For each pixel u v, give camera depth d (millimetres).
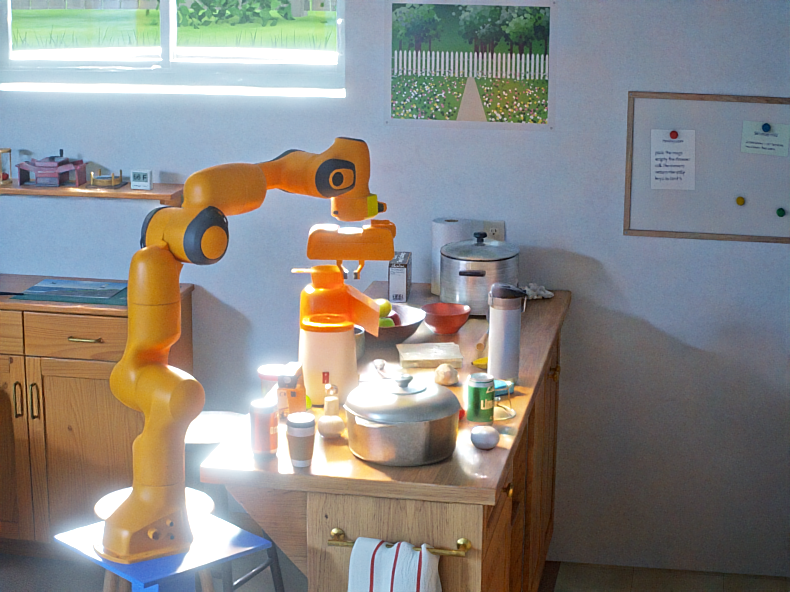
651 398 5211
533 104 5069
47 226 5491
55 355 5131
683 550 5307
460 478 3430
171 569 3251
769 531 5234
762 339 5095
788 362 5095
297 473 3453
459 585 3456
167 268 3240
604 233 5119
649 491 5284
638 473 5277
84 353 5109
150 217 3327
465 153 5149
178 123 5314
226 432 4629
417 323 4456
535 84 5053
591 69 5009
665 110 4982
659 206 5054
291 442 3475
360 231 3637
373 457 3501
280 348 5423
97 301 5139
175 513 3340
